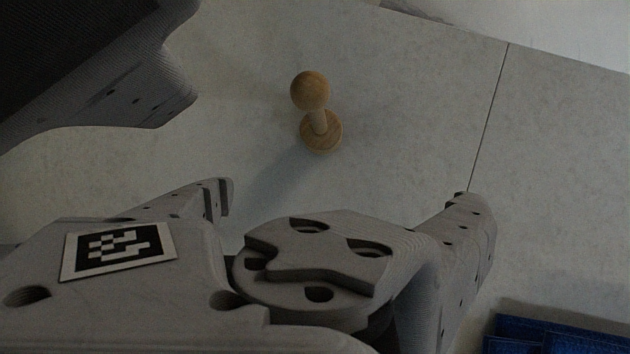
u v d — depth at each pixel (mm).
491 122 239
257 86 245
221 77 246
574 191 235
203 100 246
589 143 236
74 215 246
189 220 67
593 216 234
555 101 238
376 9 244
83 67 60
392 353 53
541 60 239
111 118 79
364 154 241
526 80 239
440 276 75
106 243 57
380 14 244
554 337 210
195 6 62
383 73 243
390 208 239
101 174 247
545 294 233
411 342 70
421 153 240
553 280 233
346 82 243
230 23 248
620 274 232
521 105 238
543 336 227
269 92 245
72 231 61
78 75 60
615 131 236
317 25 245
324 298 52
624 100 236
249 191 243
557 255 234
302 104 134
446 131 240
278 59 245
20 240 247
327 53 244
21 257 54
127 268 52
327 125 216
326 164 241
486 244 96
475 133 239
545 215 235
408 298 68
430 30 243
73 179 247
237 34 247
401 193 239
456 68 241
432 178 239
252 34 247
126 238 58
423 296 67
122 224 64
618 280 232
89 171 247
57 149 248
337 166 241
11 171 249
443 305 75
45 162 248
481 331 234
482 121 239
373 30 244
